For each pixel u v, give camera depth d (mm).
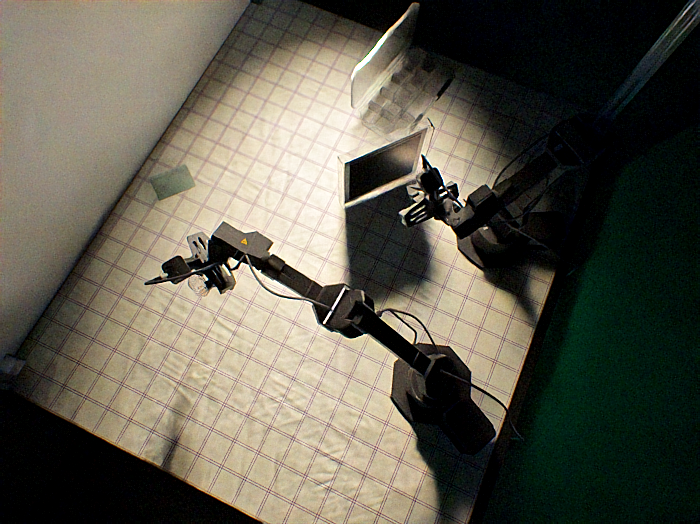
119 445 1245
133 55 1262
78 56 1104
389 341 1055
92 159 1278
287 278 1033
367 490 1217
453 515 1202
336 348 1322
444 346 1316
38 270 1264
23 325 1297
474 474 1230
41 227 1212
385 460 1238
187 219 1433
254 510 1202
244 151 1502
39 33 994
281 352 1318
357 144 1512
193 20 1431
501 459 1244
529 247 1404
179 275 1020
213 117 1538
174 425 1260
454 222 1073
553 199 1460
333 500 1210
